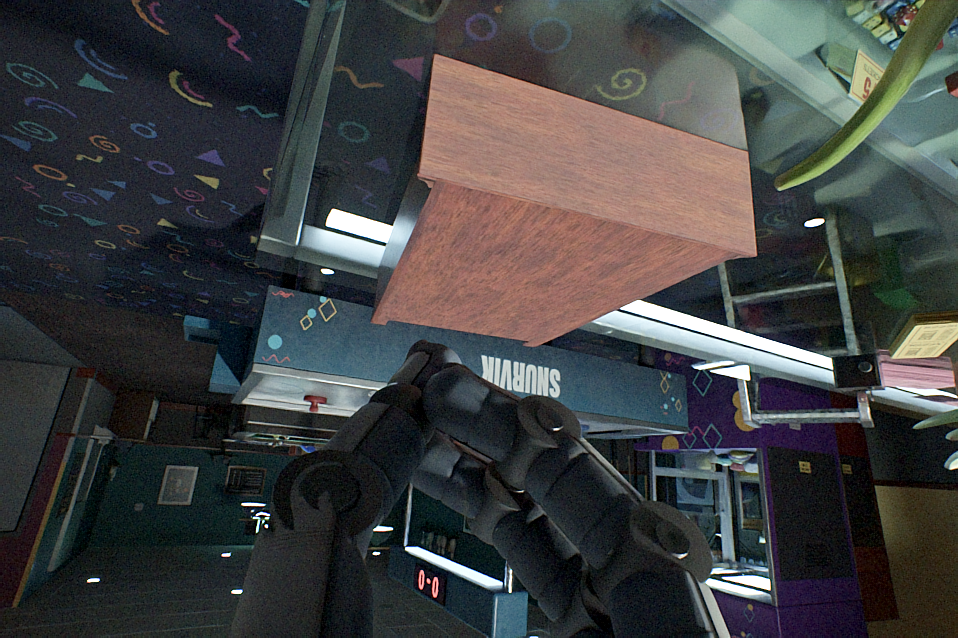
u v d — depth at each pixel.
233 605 6.428
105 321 4.265
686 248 0.178
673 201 0.172
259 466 11.332
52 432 6.481
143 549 9.707
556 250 0.189
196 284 3.180
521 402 0.115
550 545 0.113
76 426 6.617
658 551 0.091
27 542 6.156
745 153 0.190
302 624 0.072
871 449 4.110
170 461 10.526
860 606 2.974
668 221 0.169
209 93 1.492
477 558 9.081
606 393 2.059
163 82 1.461
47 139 1.778
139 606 6.180
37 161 1.920
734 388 3.085
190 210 2.218
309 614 0.073
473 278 0.225
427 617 6.477
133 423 8.769
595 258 0.193
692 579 0.088
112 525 9.830
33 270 3.127
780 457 2.930
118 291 3.428
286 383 1.778
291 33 1.262
